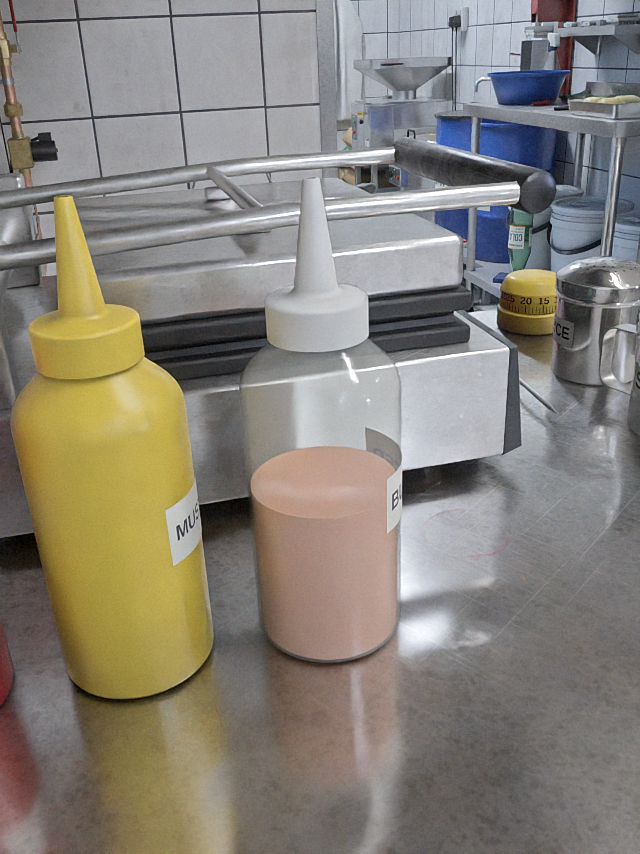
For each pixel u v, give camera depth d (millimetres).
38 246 442
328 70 1914
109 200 658
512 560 446
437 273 489
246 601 423
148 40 1792
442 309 495
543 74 3037
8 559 467
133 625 343
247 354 475
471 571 438
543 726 337
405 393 493
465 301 497
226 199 638
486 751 327
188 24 1800
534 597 416
